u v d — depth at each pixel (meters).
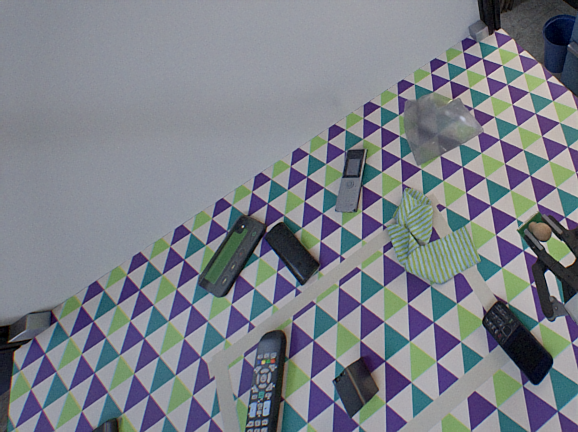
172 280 0.638
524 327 0.496
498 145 0.656
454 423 0.468
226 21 0.445
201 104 0.514
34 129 0.406
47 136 0.420
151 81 0.445
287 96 0.605
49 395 0.578
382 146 0.699
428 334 0.524
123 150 0.494
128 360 0.583
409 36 0.680
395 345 0.525
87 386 0.574
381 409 0.490
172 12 0.401
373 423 0.483
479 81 0.735
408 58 0.730
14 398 0.585
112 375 0.576
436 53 0.777
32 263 0.546
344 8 0.539
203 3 0.413
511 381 0.479
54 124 0.415
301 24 0.515
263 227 0.648
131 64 0.416
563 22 1.388
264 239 0.633
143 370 0.571
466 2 0.706
